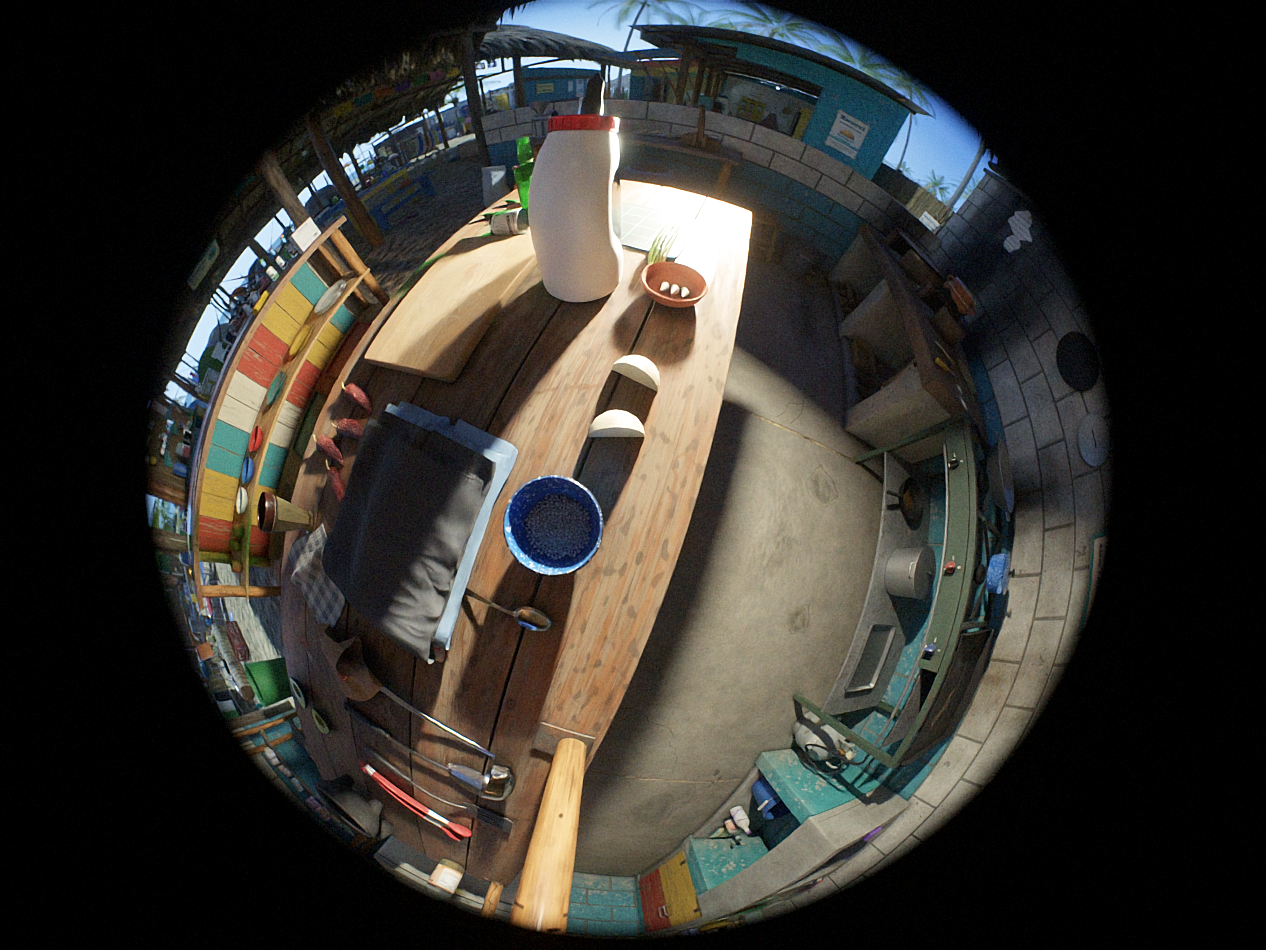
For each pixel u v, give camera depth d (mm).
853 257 1347
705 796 739
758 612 1075
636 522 313
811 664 1000
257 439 489
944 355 704
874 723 639
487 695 242
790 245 1504
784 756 768
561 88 1642
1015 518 368
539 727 232
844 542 1175
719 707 941
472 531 276
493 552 294
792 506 1208
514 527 270
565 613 282
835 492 1240
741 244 471
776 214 1469
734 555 1139
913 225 786
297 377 825
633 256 429
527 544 280
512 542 257
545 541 284
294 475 848
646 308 393
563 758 188
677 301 360
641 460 331
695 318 393
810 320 1551
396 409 307
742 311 1501
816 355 1465
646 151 1251
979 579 407
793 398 1361
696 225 473
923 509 989
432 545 264
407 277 1505
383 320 375
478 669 252
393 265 1574
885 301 1041
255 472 493
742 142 945
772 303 1553
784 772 624
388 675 226
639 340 375
